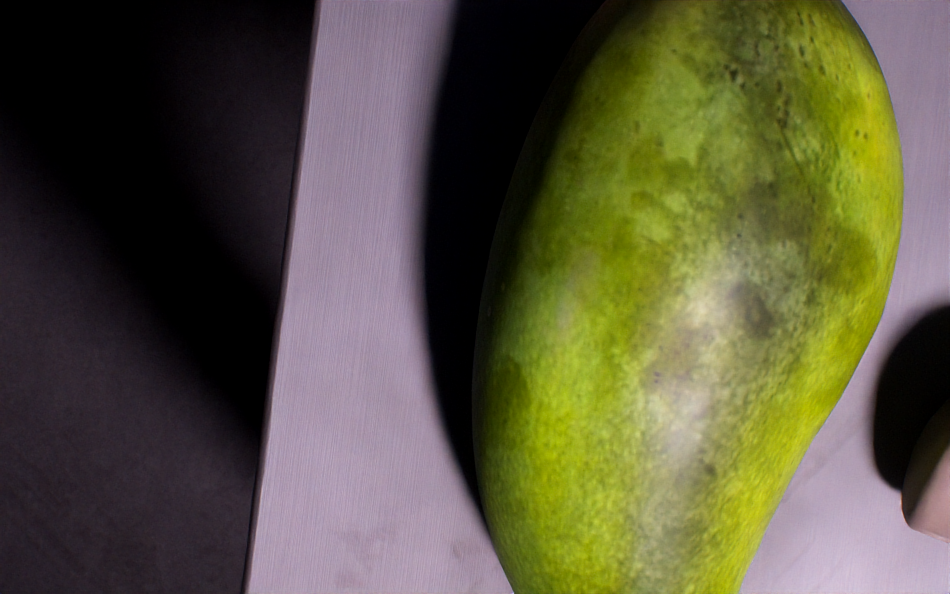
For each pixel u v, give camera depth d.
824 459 0.509
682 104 0.446
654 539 0.465
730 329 0.451
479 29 0.503
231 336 1.347
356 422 0.507
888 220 0.462
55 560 1.353
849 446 0.509
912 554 0.511
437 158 0.505
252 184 1.343
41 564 1.353
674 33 0.449
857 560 0.511
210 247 1.344
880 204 0.459
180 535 1.353
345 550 0.509
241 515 1.353
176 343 1.347
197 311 1.346
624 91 0.451
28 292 1.344
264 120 1.341
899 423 0.509
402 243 0.505
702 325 0.450
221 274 1.345
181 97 1.339
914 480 0.492
